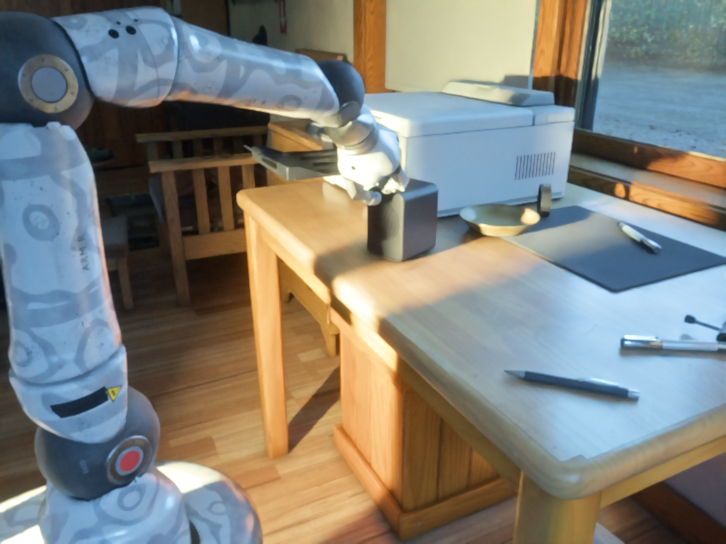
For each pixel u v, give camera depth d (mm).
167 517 601
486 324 789
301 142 2002
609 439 574
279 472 1604
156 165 2259
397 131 1110
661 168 1442
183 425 1789
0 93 419
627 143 1517
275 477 1586
